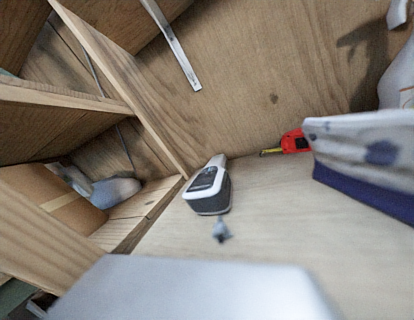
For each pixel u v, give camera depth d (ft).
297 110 0.989
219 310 0.176
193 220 0.572
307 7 0.721
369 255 0.252
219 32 0.857
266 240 0.359
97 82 1.210
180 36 0.914
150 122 1.230
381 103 0.708
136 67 1.087
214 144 1.302
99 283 0.295
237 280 0.202
